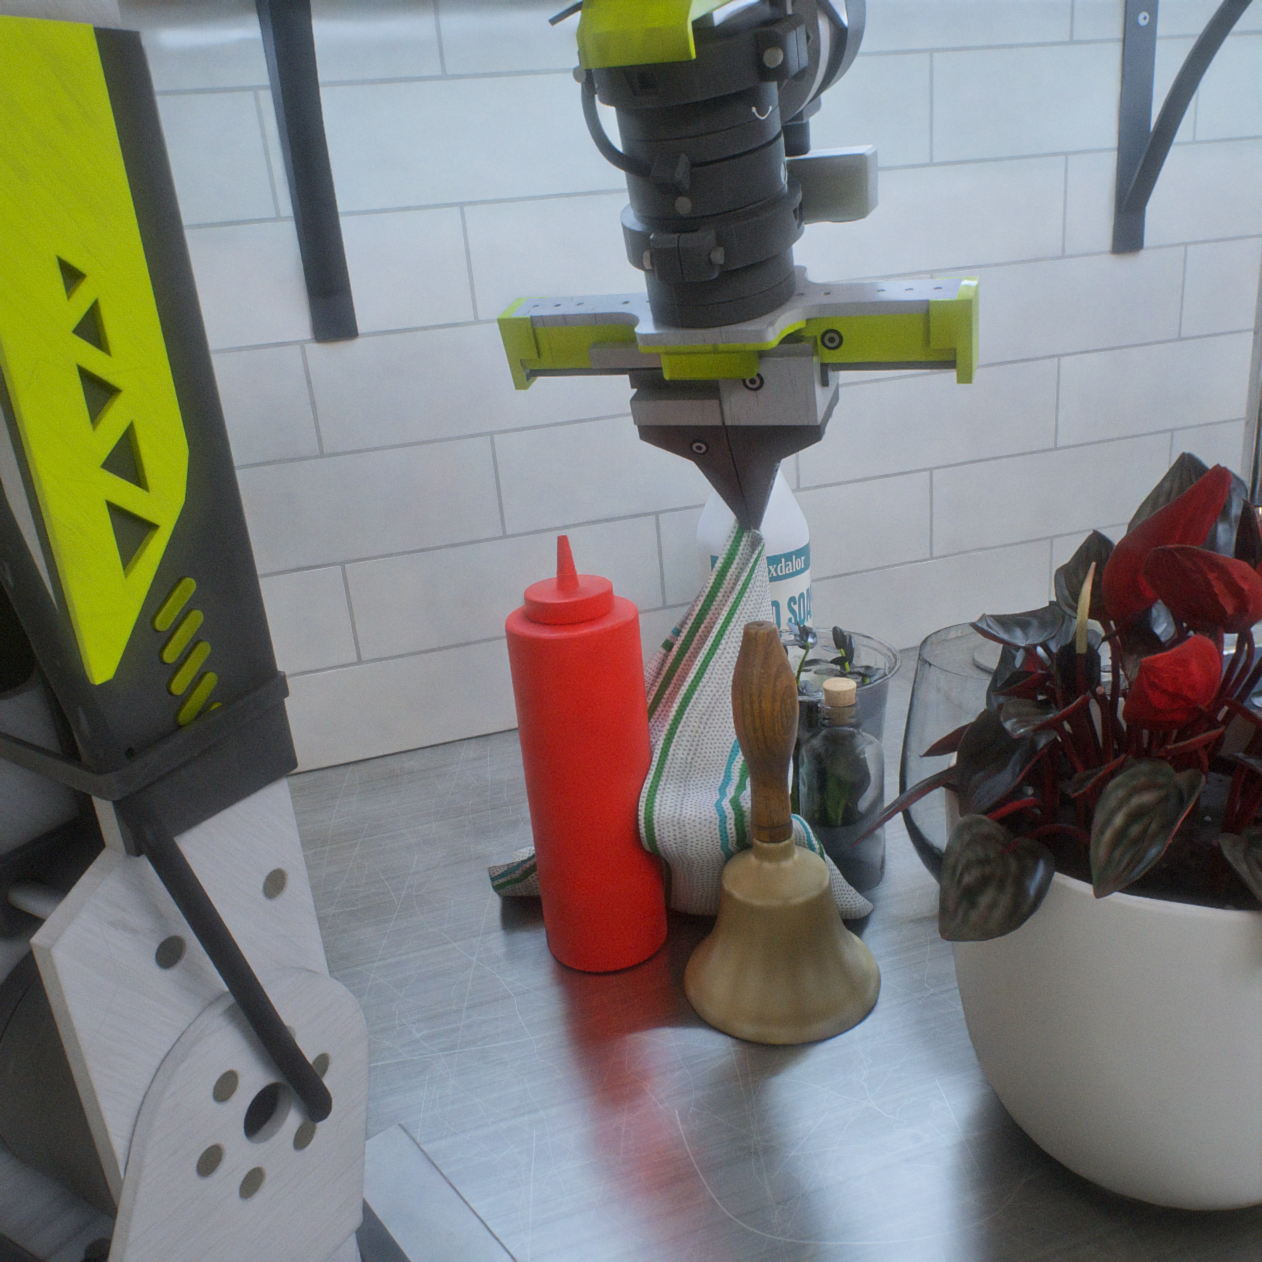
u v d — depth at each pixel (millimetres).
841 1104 407
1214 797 376
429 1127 414
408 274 639
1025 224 742
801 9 391
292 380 638
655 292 414
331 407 648
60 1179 222
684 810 468
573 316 446
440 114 619
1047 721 301
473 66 617
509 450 686
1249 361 828
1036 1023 332
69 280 175
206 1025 211
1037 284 758
